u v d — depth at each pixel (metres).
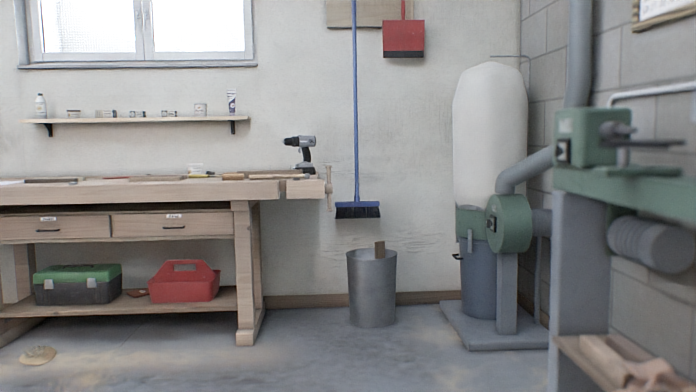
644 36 2.001
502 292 2.726
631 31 2.085
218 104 3.237
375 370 2.466
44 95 3.185
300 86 3.248
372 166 3.319
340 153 3.302
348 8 3.173
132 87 3.203
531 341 2.669
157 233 2.751
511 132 2.820
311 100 3.259
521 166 2.597
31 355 2.619
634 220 1.845
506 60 3.288
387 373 2.433
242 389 2.302
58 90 3.185
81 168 3.239
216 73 3.217
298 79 3.243
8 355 2.708
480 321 2.957
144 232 2.748
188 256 3.326
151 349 2.753
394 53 3.173
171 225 2.750
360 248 3.224
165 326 3.089
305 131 3.278
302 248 3.354
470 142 2.872
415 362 2.546
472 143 2.864
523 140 2.882
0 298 2.807
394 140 3.308
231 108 3.150
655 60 1.937
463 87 2.893
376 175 3.326
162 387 2.333
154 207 2.888
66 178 2.779
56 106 3.194
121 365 2.566
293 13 3.200
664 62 1.886
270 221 3.326
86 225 2.730
